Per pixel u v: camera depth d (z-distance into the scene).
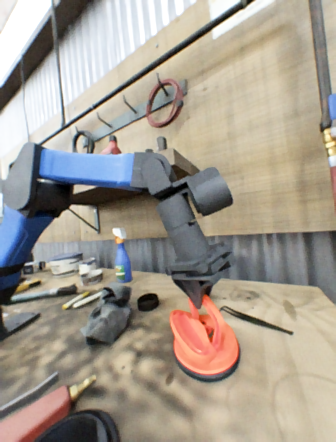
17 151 1.318
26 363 0.270
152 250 0.835
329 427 0.155
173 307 0.394
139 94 0.686
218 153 0.534
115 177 0.247
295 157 0.436
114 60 0.922
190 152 0.583
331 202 0.404
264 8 0.457
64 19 1.069
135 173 0.236
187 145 0.587
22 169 0.256
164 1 0.752
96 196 0.644
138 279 0.615
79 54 1.063
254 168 0.484
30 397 0.204
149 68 0.583
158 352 0.264
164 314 0.369
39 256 1.453
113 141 0.601
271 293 0.411
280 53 0.443
